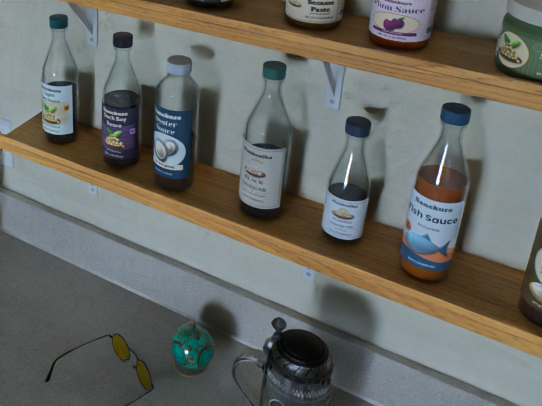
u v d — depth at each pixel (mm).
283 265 1274
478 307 973
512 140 987
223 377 1287
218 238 1339
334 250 1084
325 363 1059
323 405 1072
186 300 1409
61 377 1296
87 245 1524
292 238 1111
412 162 1079
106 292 1485
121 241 1471
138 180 1261
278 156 1104
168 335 1377
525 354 1072
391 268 1045
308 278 1247
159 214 1405
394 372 1189
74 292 1487
